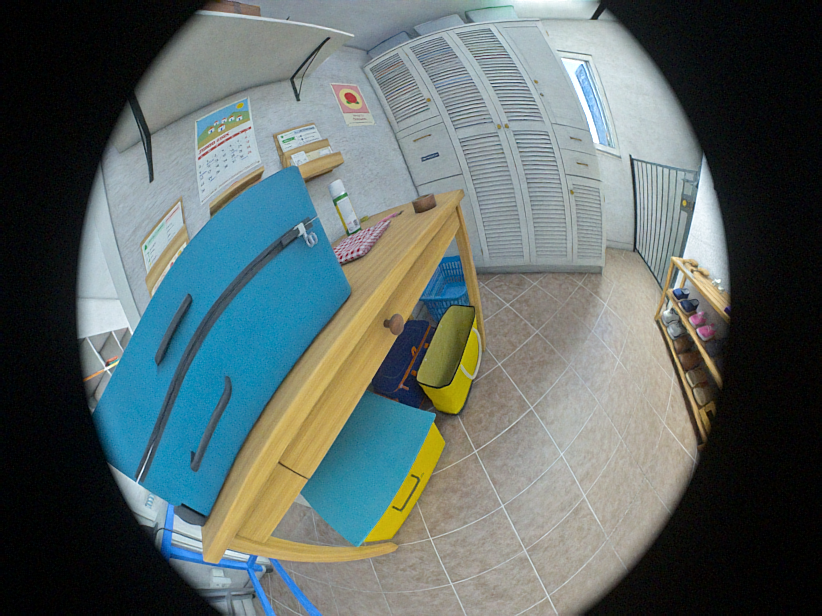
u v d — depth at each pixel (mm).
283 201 199
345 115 803
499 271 1527
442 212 502
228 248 141
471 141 1002
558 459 398
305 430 212
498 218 1242
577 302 911
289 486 164
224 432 108
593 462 221
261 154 470
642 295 388
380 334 347
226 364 137
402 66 766
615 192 582
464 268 829
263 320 187
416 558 288
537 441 540
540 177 878
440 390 673
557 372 716
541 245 1153
